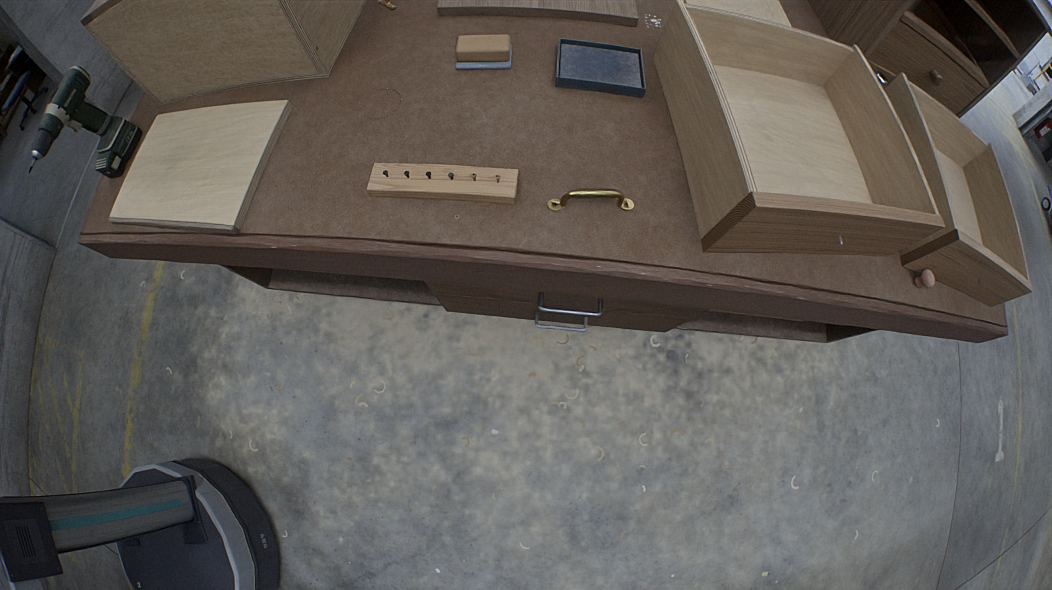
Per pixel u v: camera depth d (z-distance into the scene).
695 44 0.418
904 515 1.008
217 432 1.104
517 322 1.196
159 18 0.361
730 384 1.149
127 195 0.495
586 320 0.987
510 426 1.124
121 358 1.156
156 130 0.529
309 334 1.186
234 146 0.508
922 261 0.445
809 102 0.540
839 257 0.484
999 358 1.145
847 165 0.509
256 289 1.222
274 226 0.492
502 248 0.484
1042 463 0.946
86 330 1.182
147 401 1.120
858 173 0.506
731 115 0.385
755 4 0.603
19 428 0.975
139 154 0.517
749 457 1.093
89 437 1.070
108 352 1.161
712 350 1.175
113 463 1.052
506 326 1.194
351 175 0.509
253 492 1.061
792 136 0.518
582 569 1.022
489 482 1.086
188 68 0.488
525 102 0.537
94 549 0.943
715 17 0.455
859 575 0.965
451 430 1.121
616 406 1.137
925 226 0.363
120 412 1.104
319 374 1.156
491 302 0.941
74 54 1.001
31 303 1.125
